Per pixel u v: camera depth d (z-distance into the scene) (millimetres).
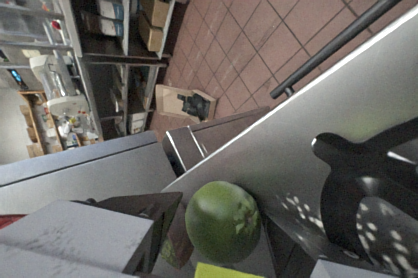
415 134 56
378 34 57
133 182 380
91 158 360
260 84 1018
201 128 570
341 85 69
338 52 686
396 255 71
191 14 1313
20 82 3105
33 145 3303
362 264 64
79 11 1378
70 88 1583
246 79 1088
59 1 982
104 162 368
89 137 3150
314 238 83
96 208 60
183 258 215
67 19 986
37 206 284
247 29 977
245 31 991
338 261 62
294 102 86
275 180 111
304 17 742
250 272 172
